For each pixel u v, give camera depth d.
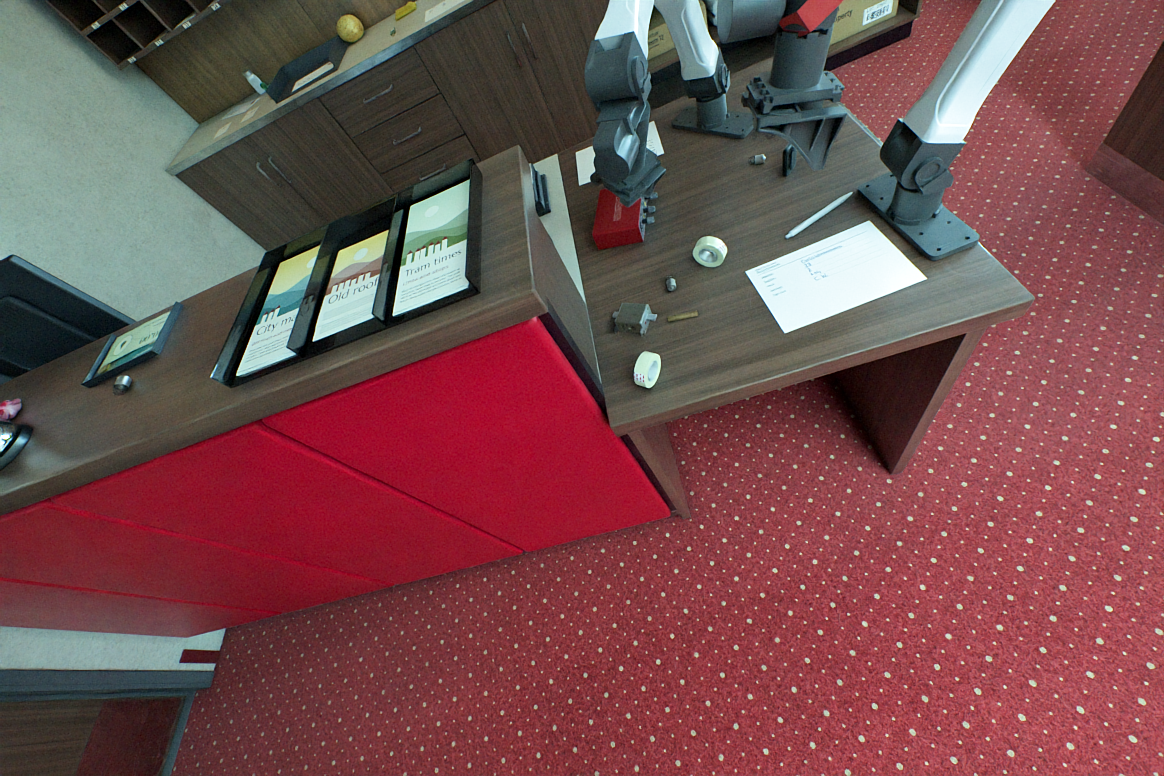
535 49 1.915
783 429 1.388
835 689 1.041
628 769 1.098
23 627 1.254
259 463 0.730
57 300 0.880
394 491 0.889
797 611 1.142
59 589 1.059
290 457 0.728
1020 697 0.935
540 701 1.240
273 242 2.467
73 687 1.319
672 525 1.357
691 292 0.808
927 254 0.676
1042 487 1.098
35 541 0.846
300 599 1.400
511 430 0.753
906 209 0.695
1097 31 1.752
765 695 1.079
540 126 2.168
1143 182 1.322
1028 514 1.081
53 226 1.626
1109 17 1.767
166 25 1.839
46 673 1.279
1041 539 1.050
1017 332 1.297
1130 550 0.989
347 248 0.648
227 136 2.013
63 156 1.724
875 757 0.964
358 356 0.516
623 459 0.901
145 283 1.860
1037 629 0.977
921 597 1.072
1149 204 1.325
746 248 0.815
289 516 0.906
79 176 1.754
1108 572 0.984
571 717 1.195
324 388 0.551
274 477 0.773
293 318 0.594
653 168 0.782
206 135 2.162
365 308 0.551
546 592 1.386
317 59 2.089
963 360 0.783
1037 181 1.517
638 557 1.344
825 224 0.781
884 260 0.705
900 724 0.976
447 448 0.773
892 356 0.989
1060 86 1.681
